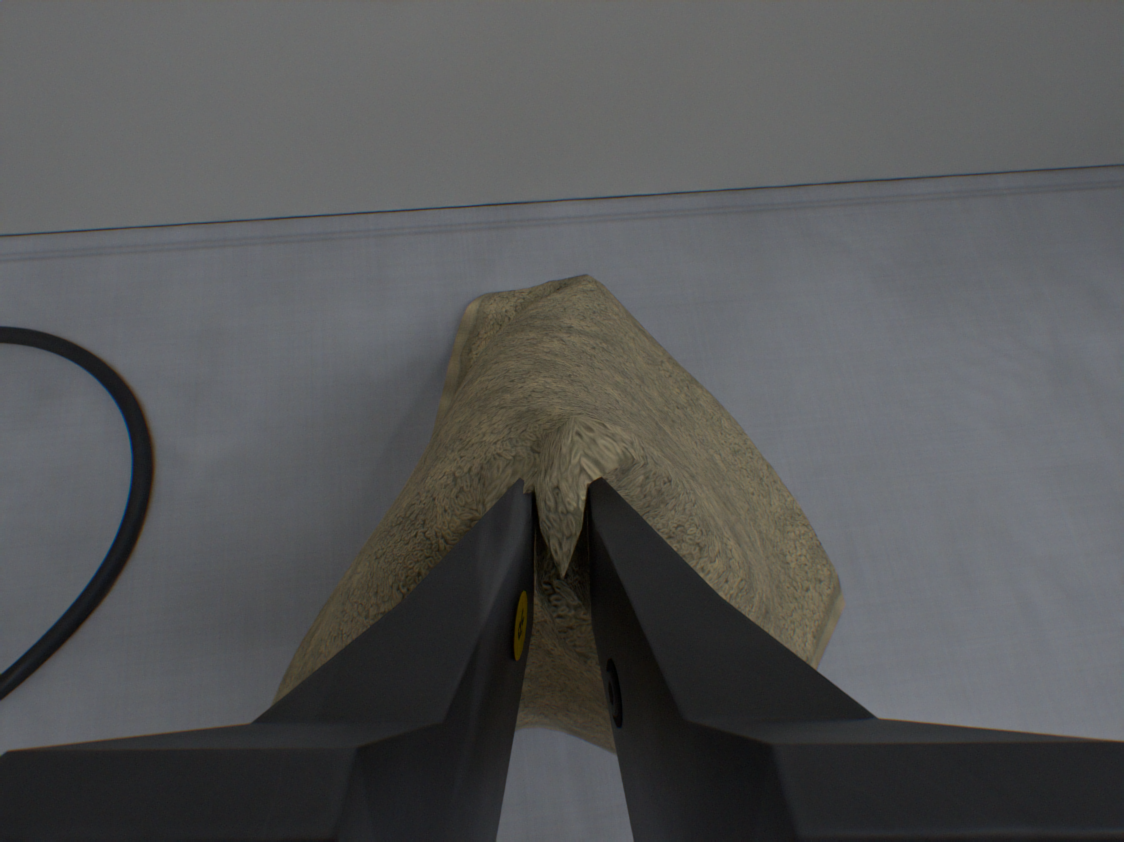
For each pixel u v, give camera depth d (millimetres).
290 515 287
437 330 319
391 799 58
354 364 311
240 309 317
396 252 331
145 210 320
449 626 85
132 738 58
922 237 350
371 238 333
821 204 354
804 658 257
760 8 268
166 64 259
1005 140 346
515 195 339
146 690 262
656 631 84
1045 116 335
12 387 299
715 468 232
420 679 77
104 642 267
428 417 304
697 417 252
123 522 276
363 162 310
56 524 280
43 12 238
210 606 273
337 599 192
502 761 101
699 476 194
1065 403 323
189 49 255
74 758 50
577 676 166
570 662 157
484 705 88
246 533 283
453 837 78
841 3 270
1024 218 358
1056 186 366
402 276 327
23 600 270
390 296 323
